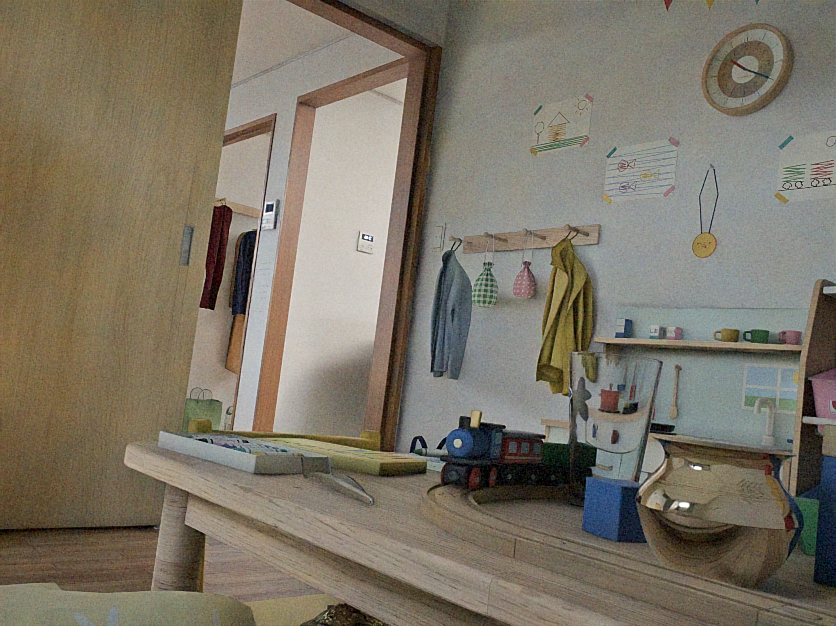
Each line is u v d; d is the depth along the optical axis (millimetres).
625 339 2479
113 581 2030
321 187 4775
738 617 369
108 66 2576
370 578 582
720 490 458
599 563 430
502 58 3295
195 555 825
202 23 2787
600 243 2775
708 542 454
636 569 425
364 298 5000
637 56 2772
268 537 693
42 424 2459
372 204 5031
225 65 2847
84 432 2542
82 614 374
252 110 4961
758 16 2446
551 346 2704
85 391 2543
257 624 935
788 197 2289
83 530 2550
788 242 2272
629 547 562
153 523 2696
